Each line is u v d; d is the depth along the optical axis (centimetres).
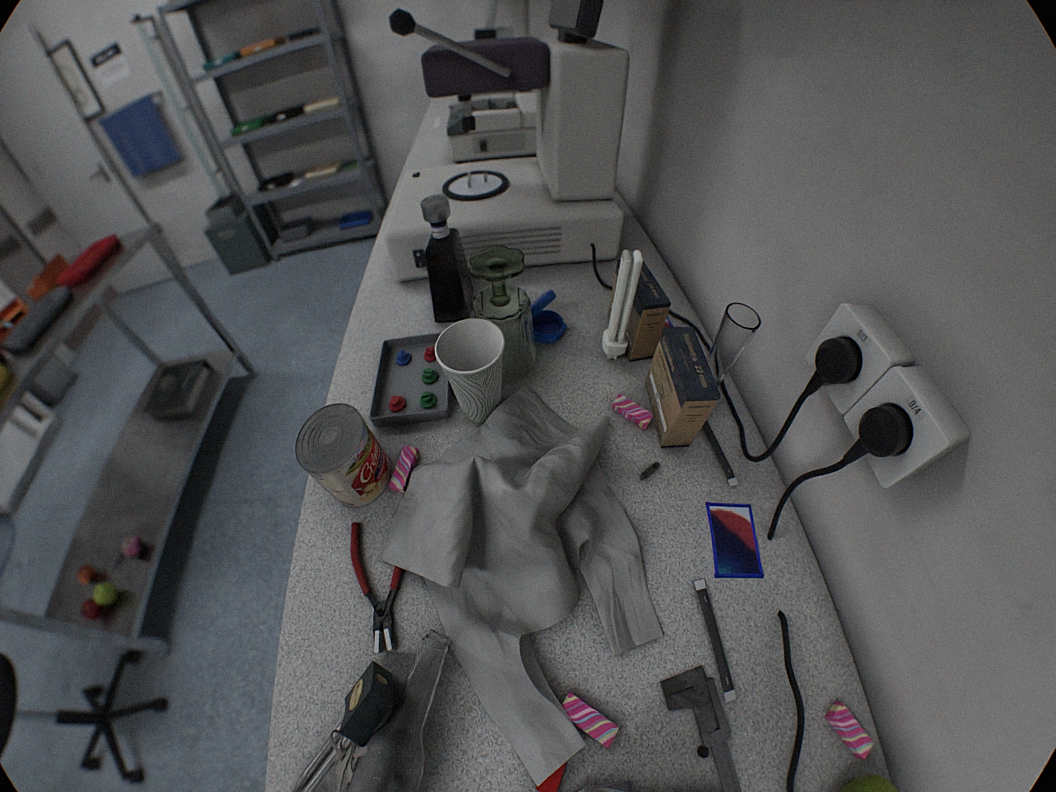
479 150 95.6
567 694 27.8
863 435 22.5
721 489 38.6
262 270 241.0
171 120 174.6
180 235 238.3
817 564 32.5
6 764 55.7
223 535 123.9
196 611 105.5
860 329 23.8
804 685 26.0
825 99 25.1
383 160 234.4
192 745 79.1
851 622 28.1
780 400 39.4
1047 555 11.6
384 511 38.5
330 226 251.8
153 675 89.9
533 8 158.2
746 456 39.6
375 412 45.6
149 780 69.5
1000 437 15.2
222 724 84.6
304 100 192.1
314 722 26.0
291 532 125.8
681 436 40.0
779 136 32.3
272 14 149.5
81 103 141.5
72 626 63.1
